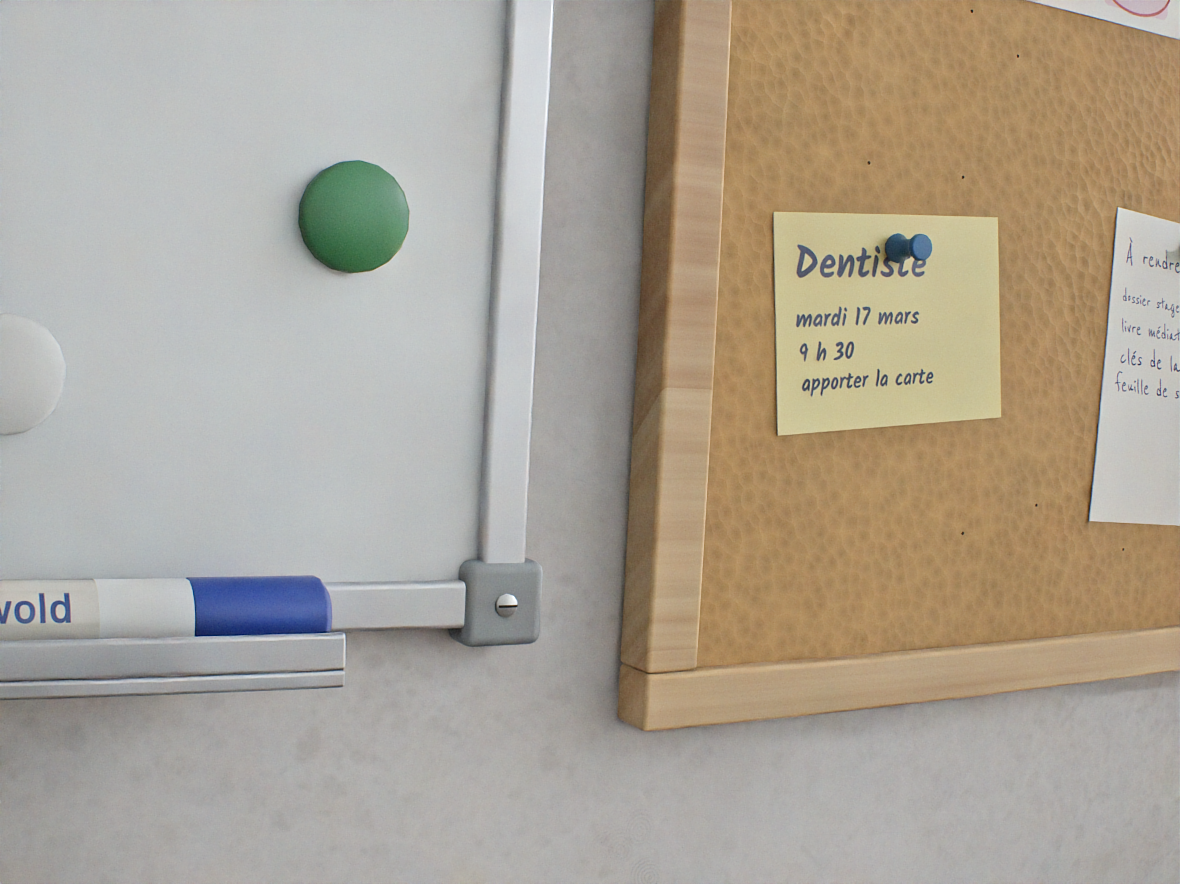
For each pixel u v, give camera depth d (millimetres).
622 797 401
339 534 346
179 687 288
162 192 319
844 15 402
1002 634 449
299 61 332
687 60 373
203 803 344
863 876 447
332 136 338
